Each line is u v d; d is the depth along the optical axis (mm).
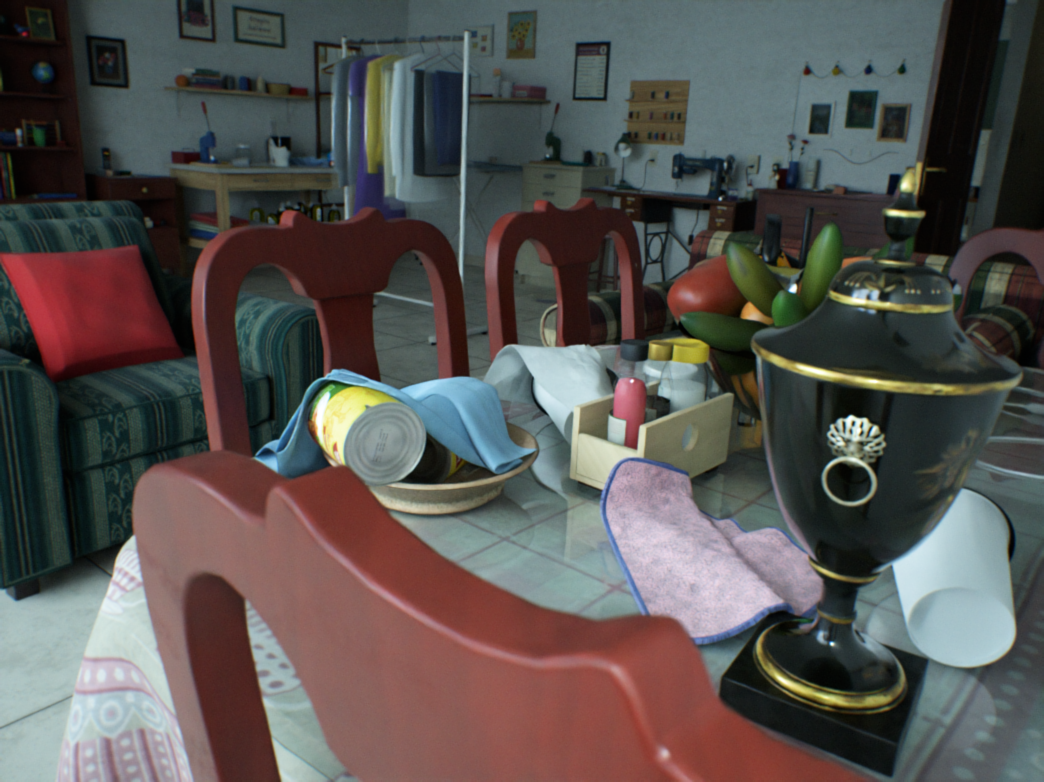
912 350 442
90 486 2056
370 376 1146
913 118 4965
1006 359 474
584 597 669
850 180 5254
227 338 979
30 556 1955
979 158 7851
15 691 1708
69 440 1997
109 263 2365
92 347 2242
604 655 178
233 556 294
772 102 5472
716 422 896
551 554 735
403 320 5148
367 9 7017
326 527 248
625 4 6008
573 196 6085
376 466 733
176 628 365
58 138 5355
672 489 810
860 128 5147
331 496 257
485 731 217
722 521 777
